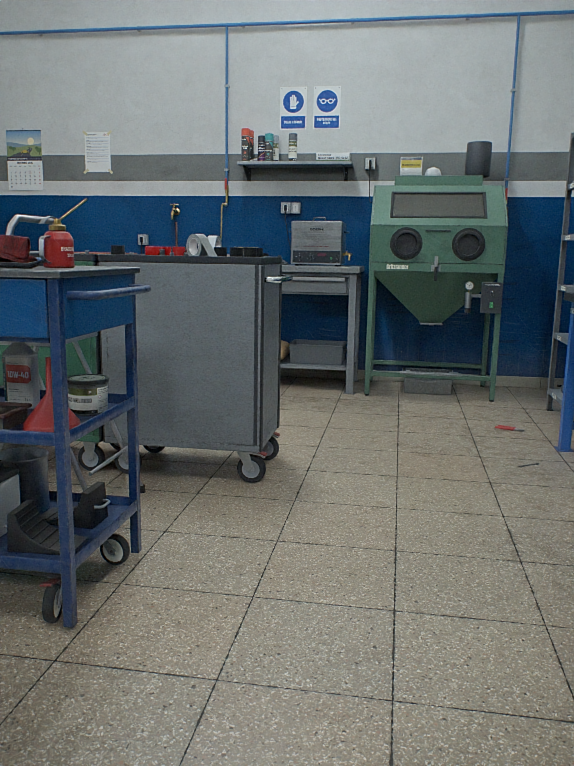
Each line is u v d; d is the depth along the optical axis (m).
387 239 4.605
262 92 5.162
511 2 4.779
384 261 4.634
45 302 1.624
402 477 3.070
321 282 4.781
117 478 2.994
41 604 1.924
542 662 1.688
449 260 4.564
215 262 2.748
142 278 2.810
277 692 1.556
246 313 2.765
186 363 2.845
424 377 4.739
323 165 5.069
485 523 2.558
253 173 5.282
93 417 1.847
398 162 5.094
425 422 4.084
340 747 1.386
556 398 4.225
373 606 1.943
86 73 5.354
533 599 1.997
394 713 1.492
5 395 2.070
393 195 4.753
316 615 1.889
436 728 1.446
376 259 4.641
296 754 1.365
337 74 5.052
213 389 2.847
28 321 1.639
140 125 5.358
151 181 5.424
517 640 1.783
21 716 1.462
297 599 1.975
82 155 5.477
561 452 3.504
